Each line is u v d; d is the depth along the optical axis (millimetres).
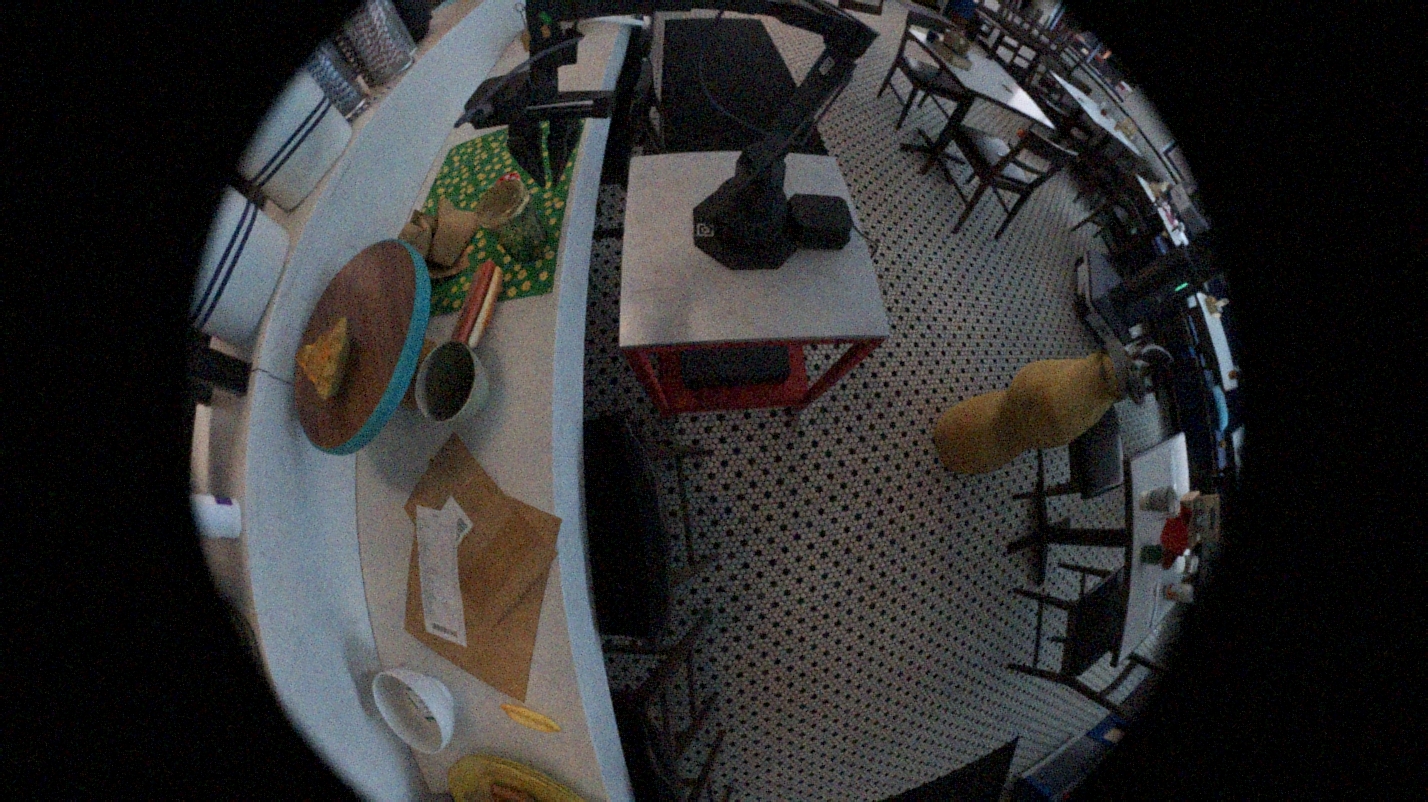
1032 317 1508
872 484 1312
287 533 232
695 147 1670
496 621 355
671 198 675
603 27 681
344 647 265
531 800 262
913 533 1268
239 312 180
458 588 363
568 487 461
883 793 946
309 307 297
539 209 493
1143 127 1068
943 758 981
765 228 581
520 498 400
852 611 1201
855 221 672
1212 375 1012
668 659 826
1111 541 775
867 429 1358
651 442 1337
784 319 617
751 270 637
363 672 279
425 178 547
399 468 400
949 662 1127
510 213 366
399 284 291
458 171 525
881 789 955
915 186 1669
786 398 1154
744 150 517
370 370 269
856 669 1141
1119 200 1751
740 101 1791
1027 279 1566
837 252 652
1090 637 713
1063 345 1480
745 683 1133
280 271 230
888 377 1406
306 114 181
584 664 391
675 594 1216
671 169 695
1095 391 626
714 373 1062
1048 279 1581
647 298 622
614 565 618
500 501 391
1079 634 726
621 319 613
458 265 468
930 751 1002
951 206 1651
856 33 245
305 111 177
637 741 501
